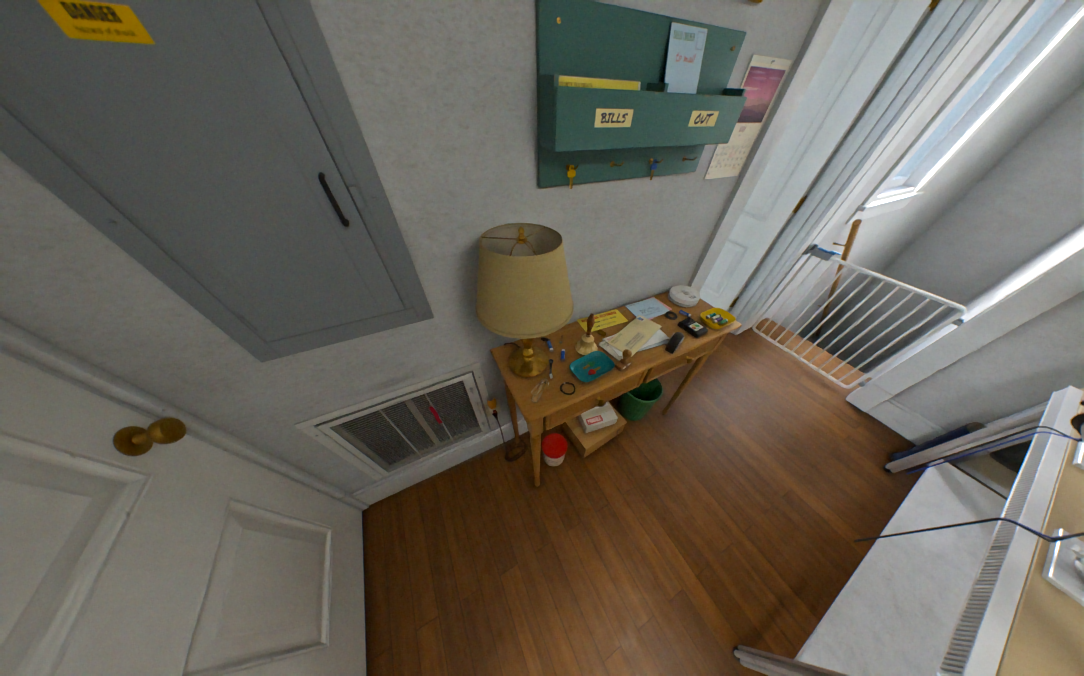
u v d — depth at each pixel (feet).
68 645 1.227
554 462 4.484
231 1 1.072
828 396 6.001
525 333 2.030
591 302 3.510
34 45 0.954
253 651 1.978
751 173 3.227
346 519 3.579
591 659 3.096
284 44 1.201
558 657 3.097
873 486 4.628
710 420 5.435
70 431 1.465
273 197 1.482
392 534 3.866
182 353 1.779
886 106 4.045
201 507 1.953
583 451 4.610
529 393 2.641
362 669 2.896
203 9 1.054
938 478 4.030
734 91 2.281
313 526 2.975
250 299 1.735
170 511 1.767
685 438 5.128
